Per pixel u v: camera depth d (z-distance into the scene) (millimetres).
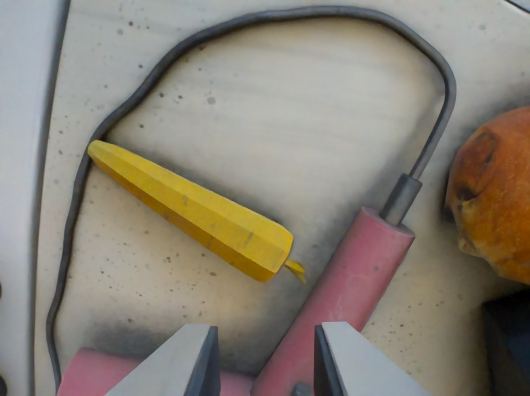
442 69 174
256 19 172
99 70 189
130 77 190
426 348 256
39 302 254
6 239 233
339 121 195
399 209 189
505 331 212
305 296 240
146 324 256
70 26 180
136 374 72
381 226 183
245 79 189
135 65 187
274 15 171
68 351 272
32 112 199
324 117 195
